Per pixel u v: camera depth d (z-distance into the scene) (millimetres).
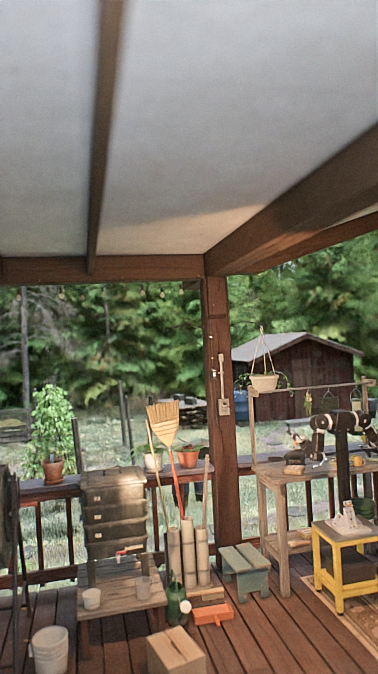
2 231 2558
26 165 1656
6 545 2699
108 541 2885
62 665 2530
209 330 3572
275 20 965
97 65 946
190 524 3316
